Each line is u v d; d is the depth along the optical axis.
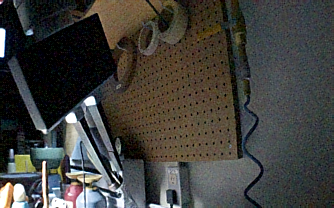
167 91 0.738
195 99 0.641
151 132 0.795
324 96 0.393
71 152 1.527
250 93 0.492
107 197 0.809
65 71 0.249
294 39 0.448
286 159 0.453
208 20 0.614
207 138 0.600
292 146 0.444
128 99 0.928
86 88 0.274
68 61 0.253
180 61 0.697
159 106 0.767
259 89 0.517
